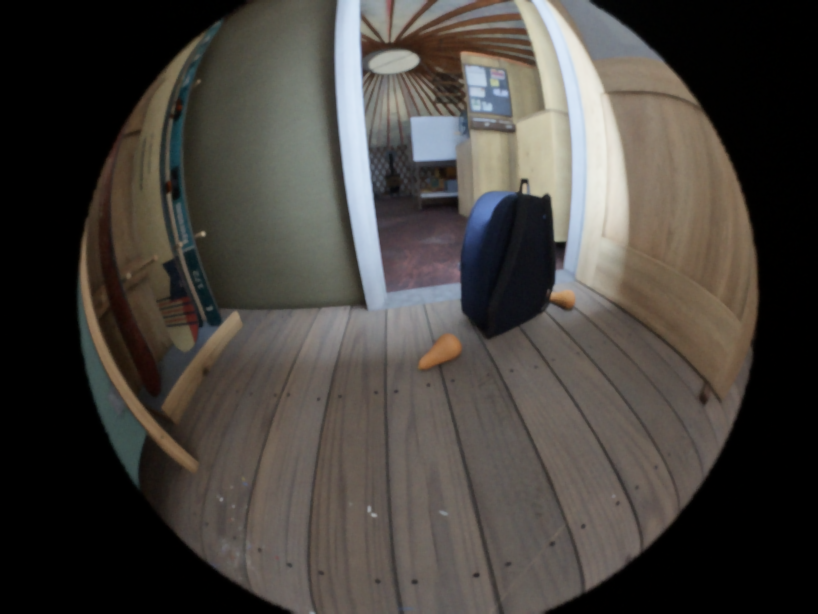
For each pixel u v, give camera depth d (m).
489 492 0.265
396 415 0.430
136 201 0.291
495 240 0.485
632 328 0.547
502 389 0.461
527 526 0.193
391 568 0.153
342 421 0.417
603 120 0.470
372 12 1.098
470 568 0.145
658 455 0.182
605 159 0.552
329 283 0.816
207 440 0.308
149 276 0.436
